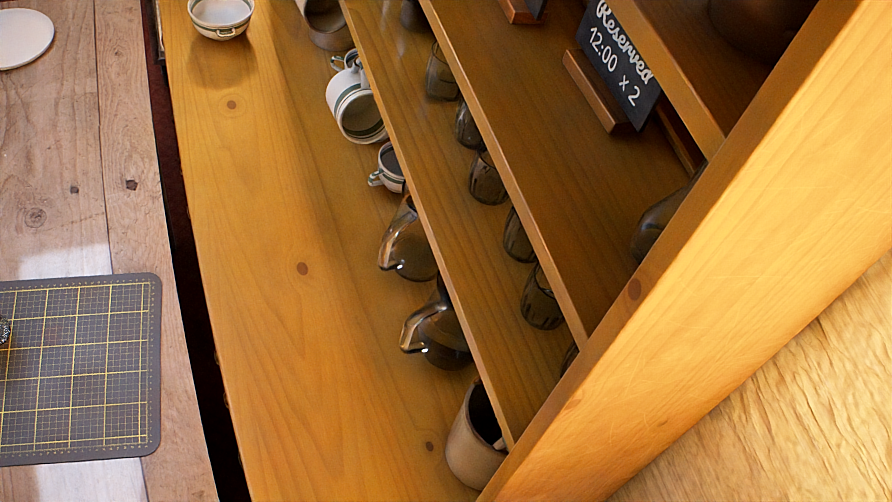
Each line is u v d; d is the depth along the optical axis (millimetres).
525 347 774
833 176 389
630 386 597
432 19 684
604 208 608
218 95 1285
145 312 1043
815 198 407
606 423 674
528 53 680
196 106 1260
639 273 448
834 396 637
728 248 424
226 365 1050
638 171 641
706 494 851
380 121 1058
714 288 473
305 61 1382
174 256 2100
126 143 1176
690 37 401
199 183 1185
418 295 1196
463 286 789
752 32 387
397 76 916
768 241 437
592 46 664
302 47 1399
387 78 910
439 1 686
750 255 446
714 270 446
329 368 1094
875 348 585
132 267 1073
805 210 417
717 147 370
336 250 1195
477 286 794
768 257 461
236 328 1082
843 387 626
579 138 641
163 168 2234
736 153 348
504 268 815
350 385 1090
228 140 1243
